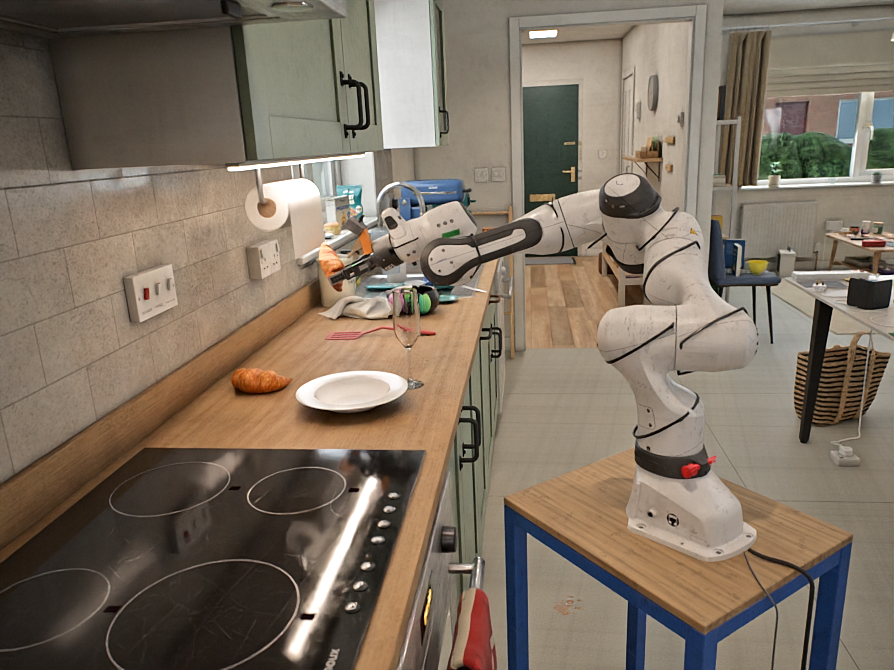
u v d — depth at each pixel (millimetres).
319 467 1148
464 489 1703
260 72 1113
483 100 4380
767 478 2900
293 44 1292
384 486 1074
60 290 1104
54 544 954
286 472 1136
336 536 942
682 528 1157
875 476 2876
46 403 1070
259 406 1452
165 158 1113
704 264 1232
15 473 1004
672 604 1017
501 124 4408
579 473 1424
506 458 3190
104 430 1191
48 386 1074
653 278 1225
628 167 7432
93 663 726
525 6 4204
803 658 1103
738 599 1021
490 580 2312
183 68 1071
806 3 6073
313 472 1131
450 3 4247
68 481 1097
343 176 3365
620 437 3356
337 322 2118
